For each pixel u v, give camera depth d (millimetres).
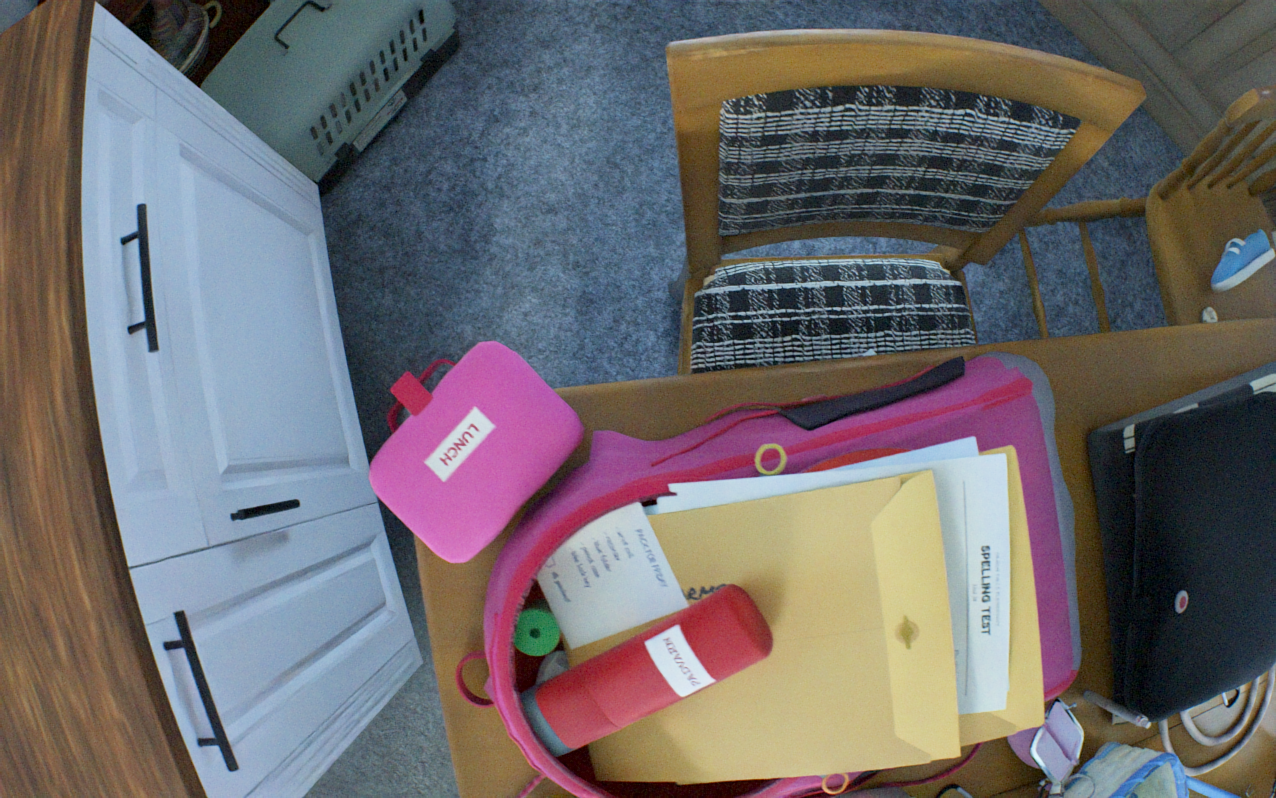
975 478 505
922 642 506
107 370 592
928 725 505
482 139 1435
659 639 535
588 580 596
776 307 961
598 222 1430
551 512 598
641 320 1422
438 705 1382
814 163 721
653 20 1452
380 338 1414
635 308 1423
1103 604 667
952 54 587
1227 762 659
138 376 633
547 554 571
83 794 496
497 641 569
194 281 797
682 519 567
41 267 519
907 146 699
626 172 1435
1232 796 473
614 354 1419
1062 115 637
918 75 619
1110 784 575
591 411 669
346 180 1427
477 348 598
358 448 1266
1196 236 918
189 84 816
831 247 1434
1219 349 683
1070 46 1470
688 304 997
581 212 1430
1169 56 1255
